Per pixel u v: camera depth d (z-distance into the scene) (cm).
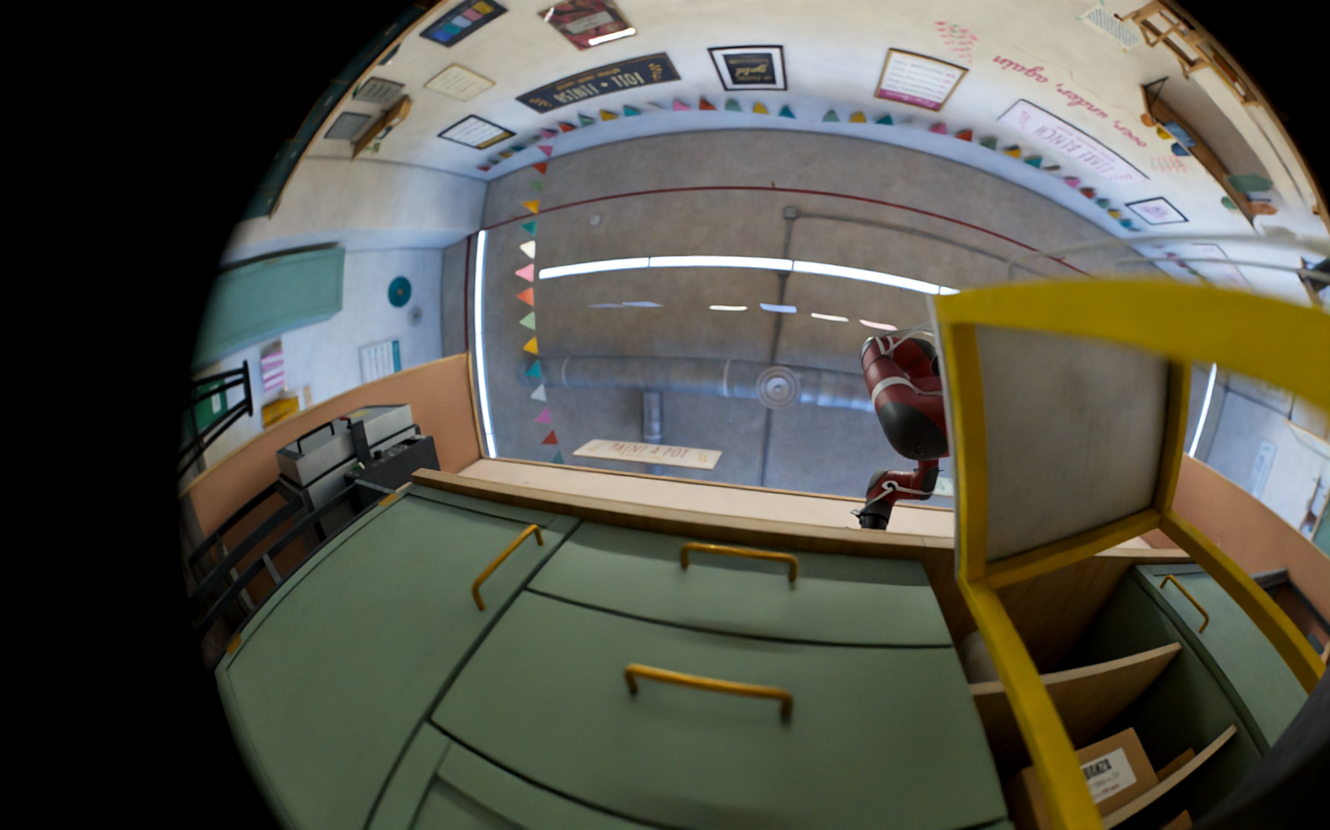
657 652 36.2
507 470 185.8
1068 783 17.8
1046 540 45.6
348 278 112.6
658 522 57.4
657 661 35.1
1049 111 99.9
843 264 273.9
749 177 237.8
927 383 82.5
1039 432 38.6
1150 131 60.0
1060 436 38.6
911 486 101.1
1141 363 32.9
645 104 155.9
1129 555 59.8
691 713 30.1
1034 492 42.2
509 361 309.0
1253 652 27.2
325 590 21.5
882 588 51.2
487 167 170.5
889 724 31.0
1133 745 26.5
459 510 51.7
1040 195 221.0
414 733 16.1
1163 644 44.2
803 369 287.6
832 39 90.7
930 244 260.2
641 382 286.3
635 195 240.9
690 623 41.1
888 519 101.0
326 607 19.6
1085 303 12.0
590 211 244.1
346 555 29.8
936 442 67.0
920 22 63.2
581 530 54.3
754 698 32.9
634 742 25.9
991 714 40.4
